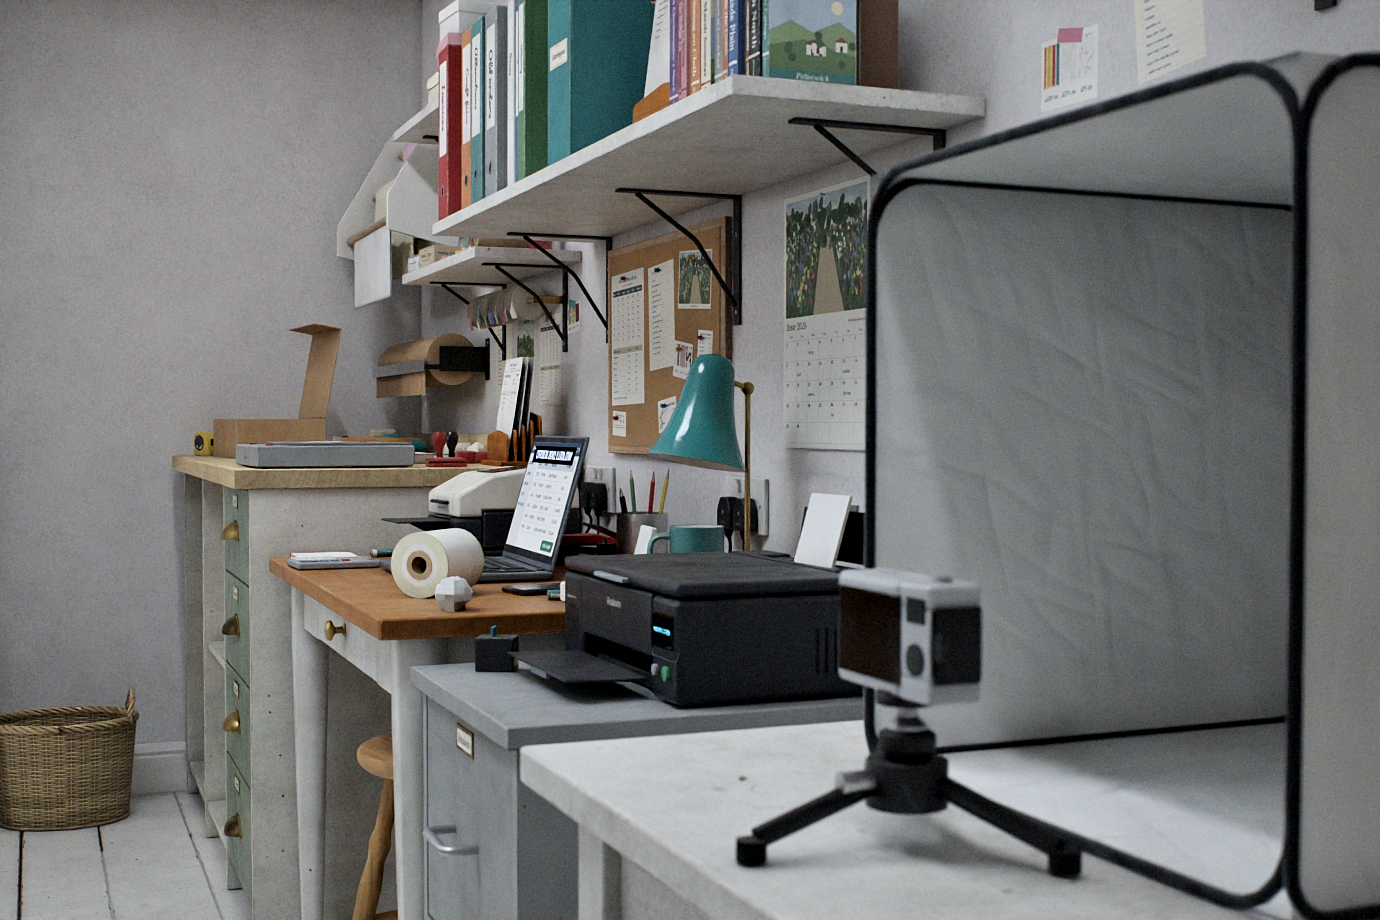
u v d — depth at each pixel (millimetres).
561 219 2780
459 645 2093
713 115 1843
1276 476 1284
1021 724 1199
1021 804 1013
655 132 1951
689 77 1983
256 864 2972
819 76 1798
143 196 4238
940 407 1164
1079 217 1208
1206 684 1263
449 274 3478
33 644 4161
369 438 3848
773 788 1072
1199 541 1253
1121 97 873
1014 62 1792
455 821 1862
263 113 4351
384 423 4496
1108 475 1218
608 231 2951
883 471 1150
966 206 1171
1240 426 1267
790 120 1866
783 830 886
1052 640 1205
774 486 2382
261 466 2976
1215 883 836
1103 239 1216
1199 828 951
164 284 4264
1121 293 1221
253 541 2956
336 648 2563
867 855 904
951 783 901
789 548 2337
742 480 2448
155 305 4257
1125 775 1097
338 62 4424
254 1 4334
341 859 3031
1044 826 946
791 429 2317
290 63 4374
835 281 2187
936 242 1161
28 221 4132
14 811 3849
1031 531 1194
